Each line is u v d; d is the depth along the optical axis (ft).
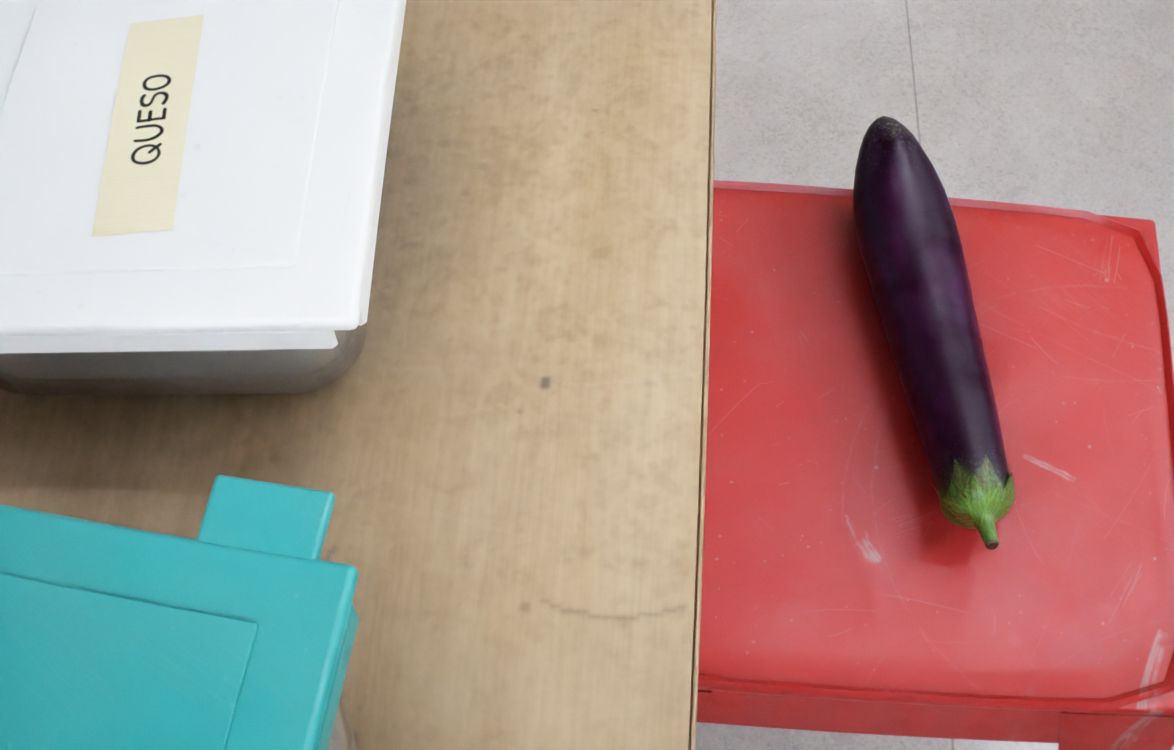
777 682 2.072
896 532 2.175
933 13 4.759
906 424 2.270
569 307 1.251
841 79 4.611
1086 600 2.104
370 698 1.076
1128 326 2.351
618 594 1.114
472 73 1.394
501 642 1.097
